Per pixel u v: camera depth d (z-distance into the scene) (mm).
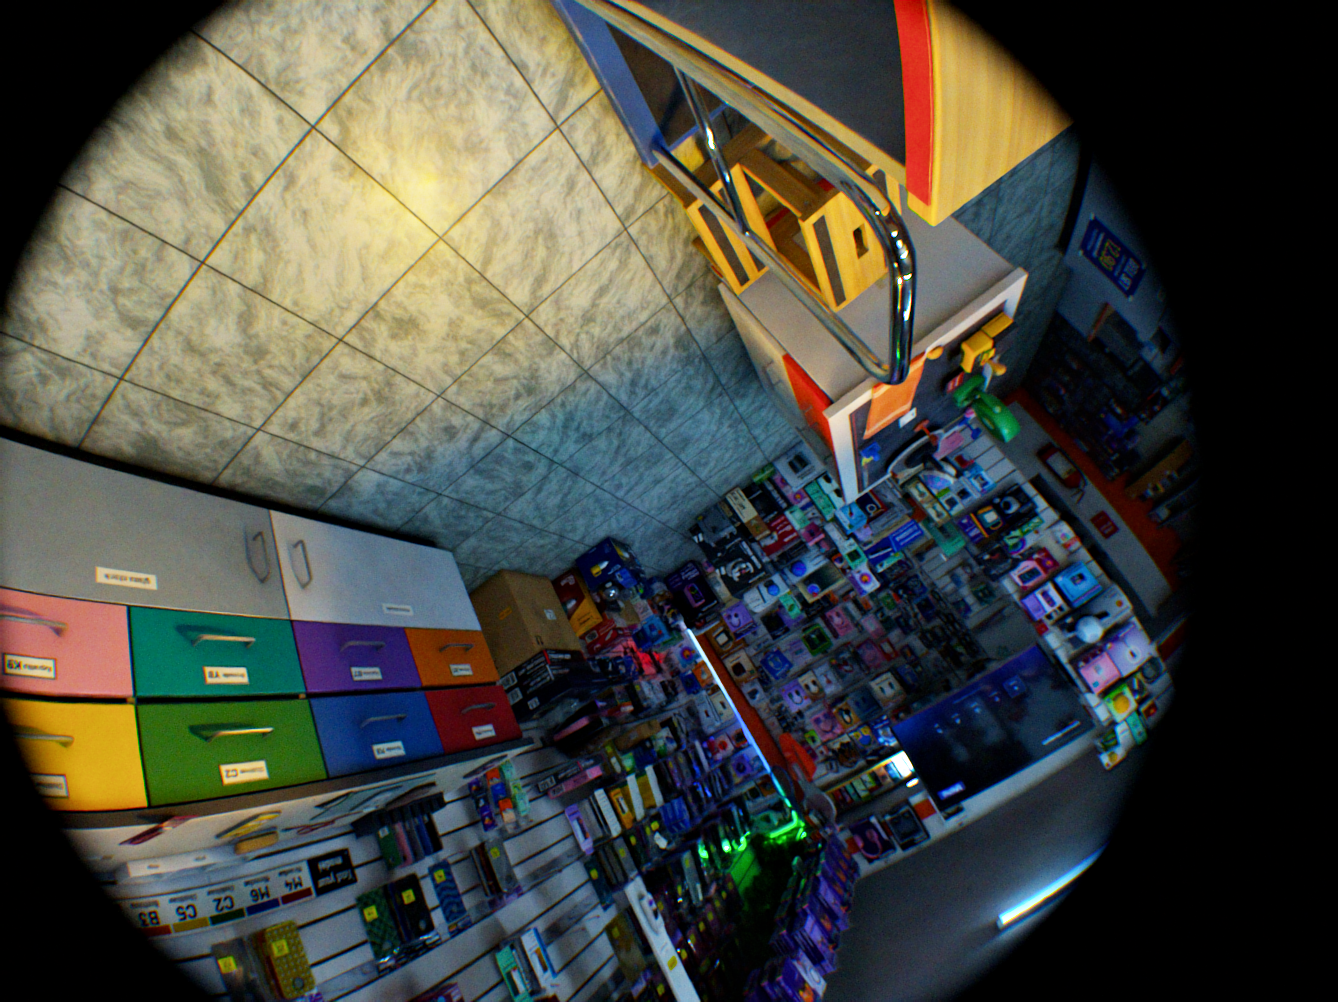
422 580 1814
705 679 4140
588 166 1143
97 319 908
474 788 1946
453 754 1466
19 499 864
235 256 959
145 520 1095
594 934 2012
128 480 1111
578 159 1120
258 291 1037
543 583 2855
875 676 4149
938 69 208
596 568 2850
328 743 1157
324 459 1503
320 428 1406
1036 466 3916
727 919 2512
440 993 1258
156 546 1085
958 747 2802
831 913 2430
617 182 1207
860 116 326
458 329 1353
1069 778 2787
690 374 1975
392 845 1499
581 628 2869
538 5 837
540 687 2377
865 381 1242
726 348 1942
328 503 1660
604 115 1060
